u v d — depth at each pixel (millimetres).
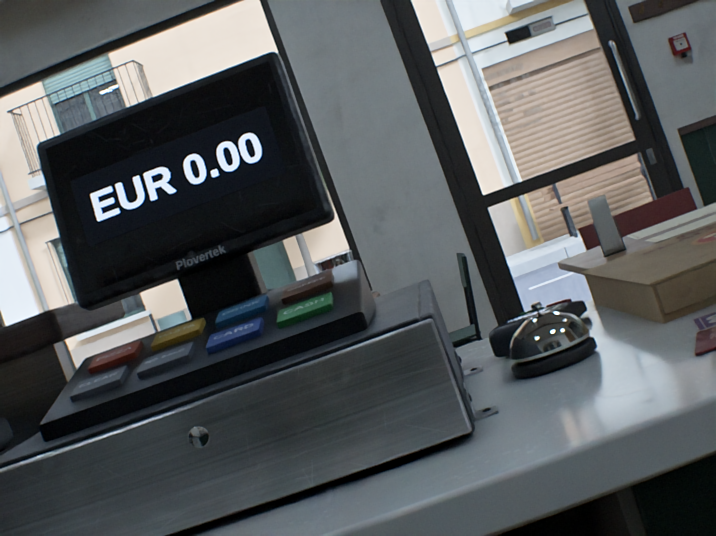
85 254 1196
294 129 1191
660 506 795
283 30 5960
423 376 905
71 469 923
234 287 1217
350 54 5947
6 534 929
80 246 1198
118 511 923
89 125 1224
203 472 917
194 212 1188
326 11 5944
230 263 1217
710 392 776
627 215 4330
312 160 1185
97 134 1219
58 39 6022
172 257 1183
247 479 916
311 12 5949
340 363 908
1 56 6042
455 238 5959
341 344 925
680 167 5884
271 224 1175
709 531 794
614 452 770
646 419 773
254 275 1218
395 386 907
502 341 1254
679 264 1153
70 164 1217
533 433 859
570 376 1024
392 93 5945
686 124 5873
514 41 5909
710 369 843
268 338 993
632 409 816
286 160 1185
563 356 1071
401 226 5971
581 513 1389
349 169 5972
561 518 1390
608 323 1235
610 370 983
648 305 1145
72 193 1210
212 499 918
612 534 1005
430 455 915
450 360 922
